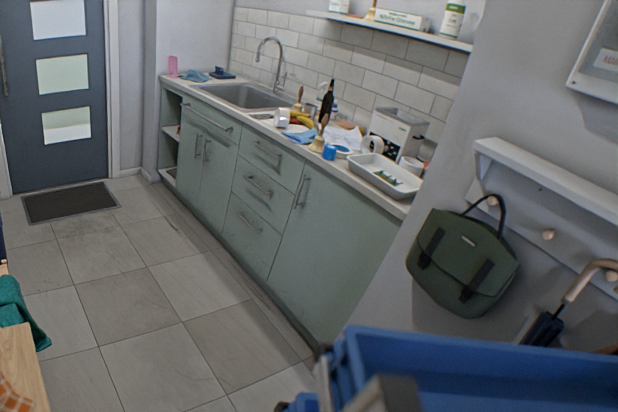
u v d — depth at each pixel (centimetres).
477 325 68.6
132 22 230.9
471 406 32.3
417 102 118.2
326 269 133.5
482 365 34.4
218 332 169.7
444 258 71.8
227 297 187.8
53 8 216.6
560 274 46.6
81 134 277.0
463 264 66.7
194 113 211.1
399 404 21.3
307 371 144.6
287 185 148.3
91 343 171.5
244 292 189.5
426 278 78.6
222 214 206.9
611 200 32.9
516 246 56.7
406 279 92.5
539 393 30.1
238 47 229.0
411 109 122.0
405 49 115.8
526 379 32.4
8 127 256.5
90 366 160.7
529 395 30.4
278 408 55.4
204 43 232.2
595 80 32.6
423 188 82.0
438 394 35.2
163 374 154.0
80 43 233.7
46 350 169.5
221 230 211.5
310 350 153.5
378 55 130.3
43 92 249.8
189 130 222.1
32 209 270.9
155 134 266.6
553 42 39.6
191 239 230.9
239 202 187.7
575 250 42.5
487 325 65.6
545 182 41.2
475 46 56.5
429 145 117.7
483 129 60.5
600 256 37.6
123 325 178.9
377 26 112.2
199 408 138.5
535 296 52.6
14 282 156.5
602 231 37.0
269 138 152.8
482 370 34.8
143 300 191.6
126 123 276.9
